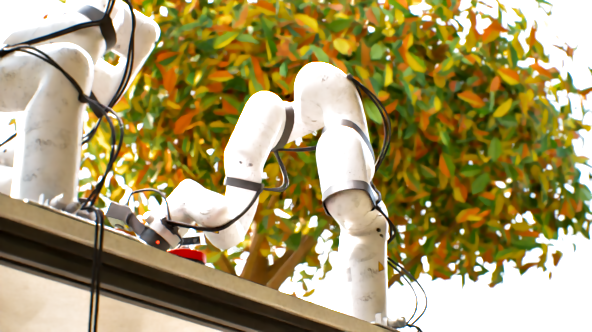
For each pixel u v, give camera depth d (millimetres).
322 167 2310
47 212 1601
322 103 2439
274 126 2435
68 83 1781
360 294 2253
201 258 2035
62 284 1815
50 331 2053
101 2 1961
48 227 1596
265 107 2433
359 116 2430
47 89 1769
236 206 2444
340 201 2262
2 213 1545
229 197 2459
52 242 1607
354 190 2263
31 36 1899
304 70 2447
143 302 1748
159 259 1740
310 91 2438
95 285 1685
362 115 2440
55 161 1730
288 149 2544
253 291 1882
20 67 1801
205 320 1838
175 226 2351
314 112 2492
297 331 1972
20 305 1914
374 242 2304
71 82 1777
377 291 2262
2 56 1827
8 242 1551
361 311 2239
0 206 1544
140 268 1720
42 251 1604
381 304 2258
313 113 2496
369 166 2372
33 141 1739
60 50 1796
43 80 1778
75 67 1793
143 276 1724
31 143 1739
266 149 2418
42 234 1598
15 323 2008
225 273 1842
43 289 1837
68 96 1777
